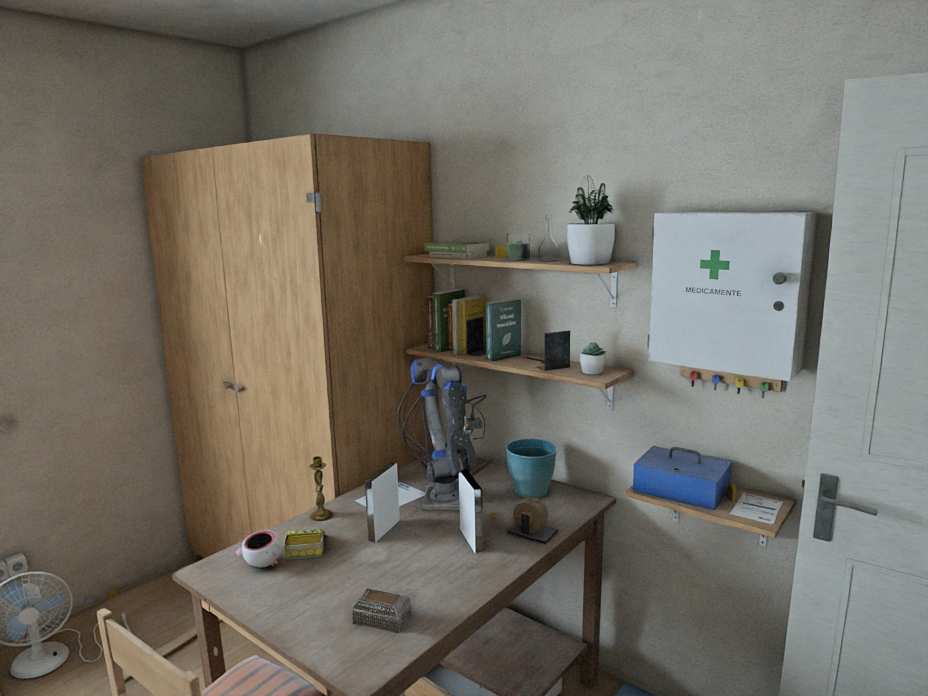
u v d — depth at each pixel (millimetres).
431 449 2746
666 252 1845
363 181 2264
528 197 2278
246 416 2632
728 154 1832
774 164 1761
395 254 2433
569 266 2000
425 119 2504
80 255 2691
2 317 2493
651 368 2105
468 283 2522
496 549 1927
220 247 2521
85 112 2633
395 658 1468
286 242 2247
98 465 2856
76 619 2800
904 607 1586
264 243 2331
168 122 2910
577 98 2091
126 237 2831
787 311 1669
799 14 1653
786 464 1890
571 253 2030
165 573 3158
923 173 1400
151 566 3110
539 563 1868
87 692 2367
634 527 2256
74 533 2807
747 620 2054
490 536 2003
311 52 2838
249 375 2559
